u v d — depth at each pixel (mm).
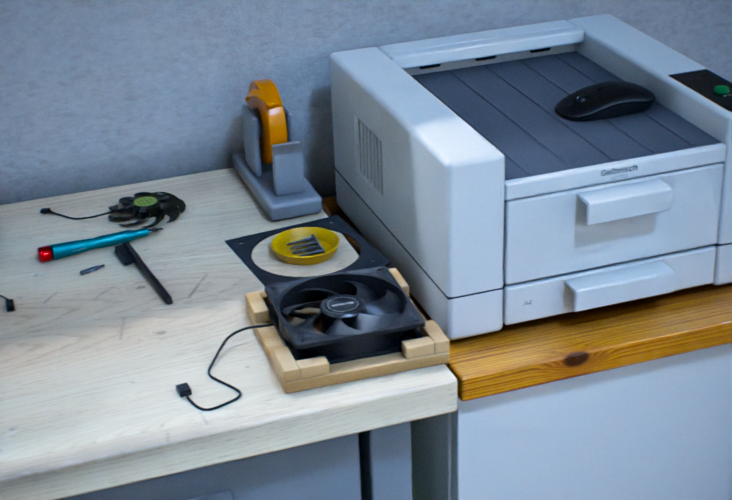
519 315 1397
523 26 1663
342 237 1484
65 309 1362
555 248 1377
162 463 1158
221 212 1552
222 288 1389
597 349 1375
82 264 1448
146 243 1488
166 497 1216
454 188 1310
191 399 1207
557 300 1404
